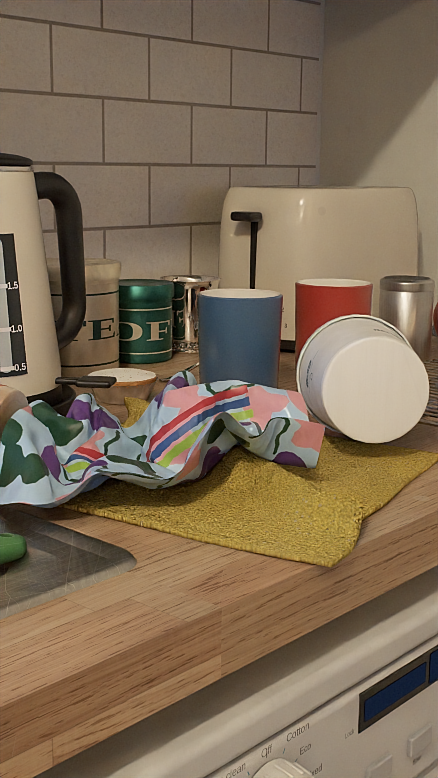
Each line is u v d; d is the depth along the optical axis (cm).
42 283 85.5
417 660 67.2
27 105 114.3
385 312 118.9
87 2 118.4
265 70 142.6
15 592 52.9
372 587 62.7
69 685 45.1
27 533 61.6
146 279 120.8
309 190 120.2
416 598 69.8
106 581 55.3
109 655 46.9
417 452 79.8
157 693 49.5
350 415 76.2
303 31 147.4
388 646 64.3
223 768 54.1
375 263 128.2
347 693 62.0
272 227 121.7
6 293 81.9
